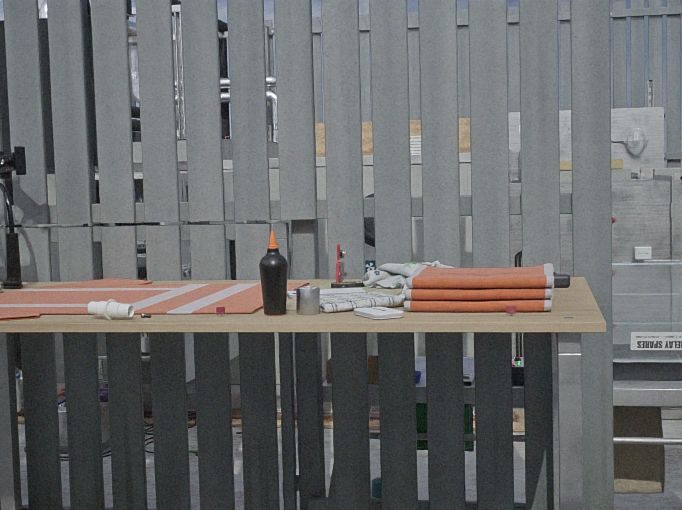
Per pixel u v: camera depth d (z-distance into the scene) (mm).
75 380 2814
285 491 2757
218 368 2742
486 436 2634
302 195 2666
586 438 2591
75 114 2755
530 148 2559
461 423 2642
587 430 2589
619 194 4436
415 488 2676
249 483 2752
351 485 2704
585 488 2601
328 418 4577
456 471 2654
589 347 2572
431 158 2602
